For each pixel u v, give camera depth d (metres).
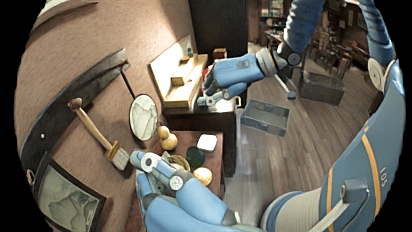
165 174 0.159
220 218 0.116
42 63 0.120
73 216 0.135
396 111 0.084
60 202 0.116
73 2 0.139
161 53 0.693
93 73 0.278
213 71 0.406
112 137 0.368
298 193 0.762
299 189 0.960
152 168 0.164
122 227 0.314
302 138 1.376
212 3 1.092
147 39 0.550
